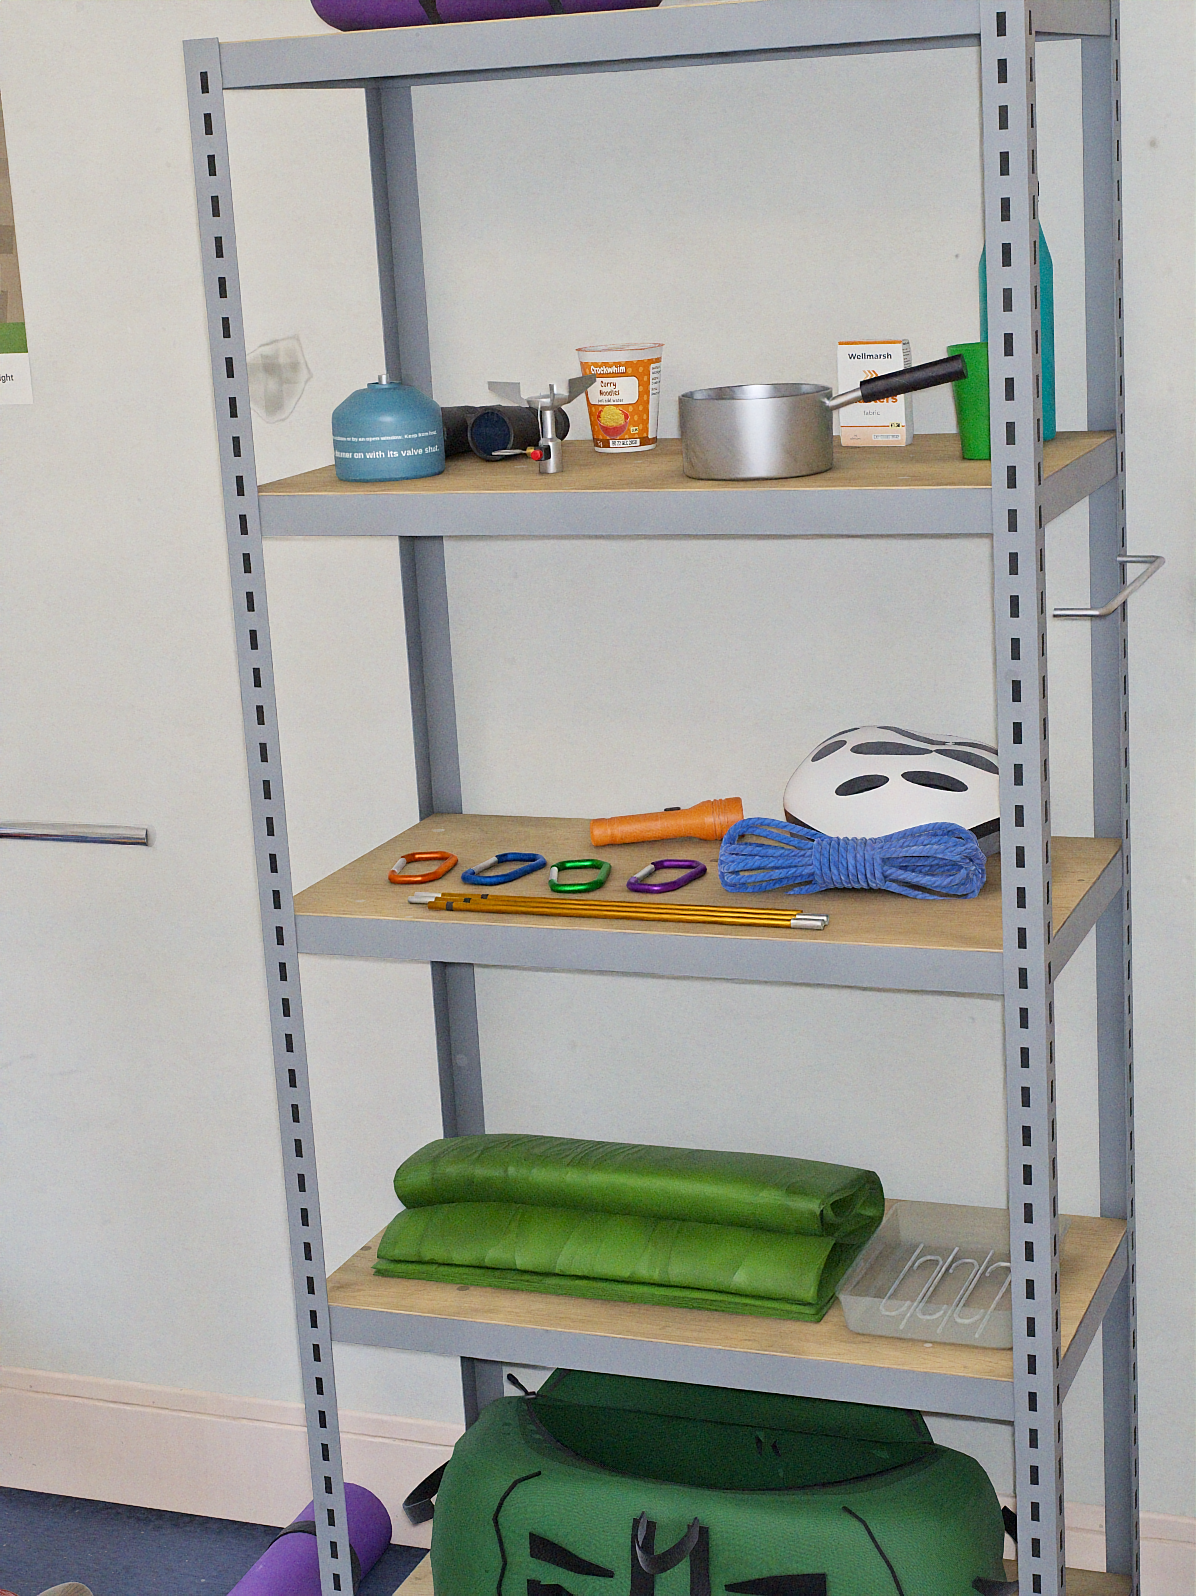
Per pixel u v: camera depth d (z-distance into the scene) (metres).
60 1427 3.565
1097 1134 2.962
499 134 2.941
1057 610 2.450
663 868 2.836
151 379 3.168
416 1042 3.249
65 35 3.103
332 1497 2.907
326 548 3.137
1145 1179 2.954
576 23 2.428
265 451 3.136
